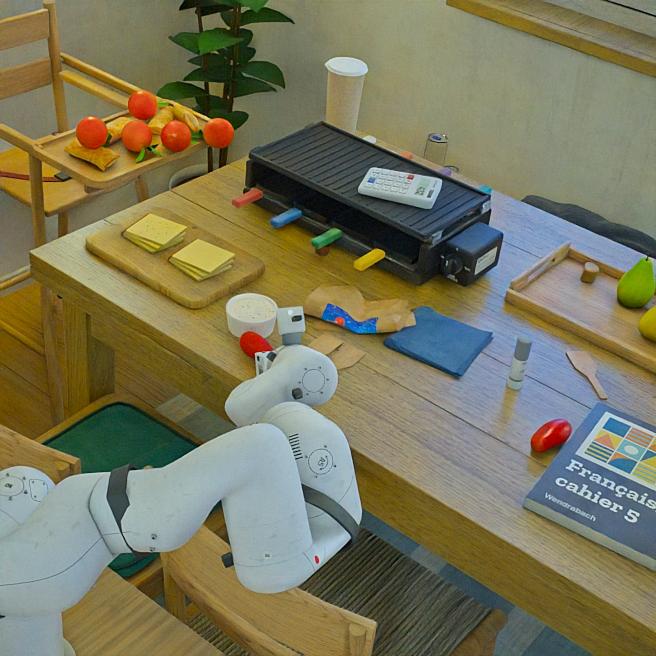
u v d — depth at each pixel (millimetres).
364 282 2080
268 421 1323
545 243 2267
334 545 1197
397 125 3193
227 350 1866
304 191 2257
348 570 1894
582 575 1525
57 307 2625
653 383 1907
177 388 1997
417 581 1887
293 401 1488
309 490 1210
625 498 1631
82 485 1158
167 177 3601
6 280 3219
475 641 1793
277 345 1891
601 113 2772
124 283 2000
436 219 2071
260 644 1528
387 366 1873
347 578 1882
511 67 2882
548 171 2935
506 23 2800
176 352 1886
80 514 1129
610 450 1718
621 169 2798
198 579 1502
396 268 2081
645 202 2792
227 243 2112
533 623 2422
